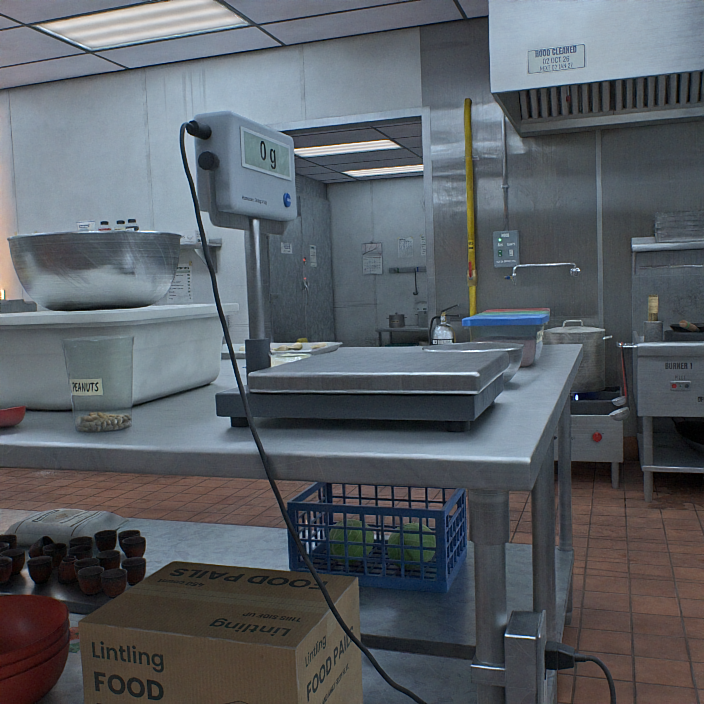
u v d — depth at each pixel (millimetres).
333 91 5147
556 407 1328
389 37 4996
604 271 4712
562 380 1616
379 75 5040
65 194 5885
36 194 5969
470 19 4825
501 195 4864
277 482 4575
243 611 1392
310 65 5181
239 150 1161
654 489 4097
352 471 988
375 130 7439
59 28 4719
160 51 5227
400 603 2141
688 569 2960
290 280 9460
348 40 5083
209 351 1738
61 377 1424
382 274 10902
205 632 1311
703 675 2167
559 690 2124
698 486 4118
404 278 10807
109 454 1103
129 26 4741
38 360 1430
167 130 5562
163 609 1414
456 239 4978
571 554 2468
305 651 1275
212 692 1298
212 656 1291
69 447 1124
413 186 10649
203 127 1124
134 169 5676
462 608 2091
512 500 4003
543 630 988
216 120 1143
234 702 1286
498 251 4821
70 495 4451
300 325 9747
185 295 5633
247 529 2865
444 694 1653
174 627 1335
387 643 1942
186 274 5615
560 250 4782
